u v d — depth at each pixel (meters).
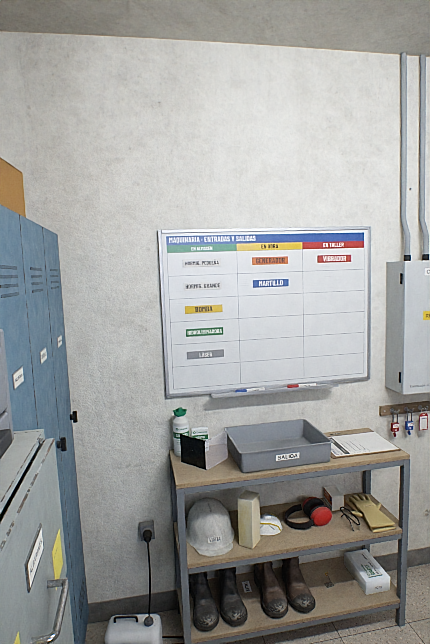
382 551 2.246
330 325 2.037
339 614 1.836
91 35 1.723
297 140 1.925
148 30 1.706
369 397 2.131
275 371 2.011
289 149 1.923
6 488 0.616
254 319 1.965
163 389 1.936
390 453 1.834
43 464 0.751
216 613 1.805
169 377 1.922
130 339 1.885
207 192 1.877
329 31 1.758
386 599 1.890
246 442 1.991
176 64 1.795
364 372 2.097
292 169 1.935
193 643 1.725
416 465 2.226
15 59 1.681
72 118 1.744
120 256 1.839
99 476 1.925
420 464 2.230
